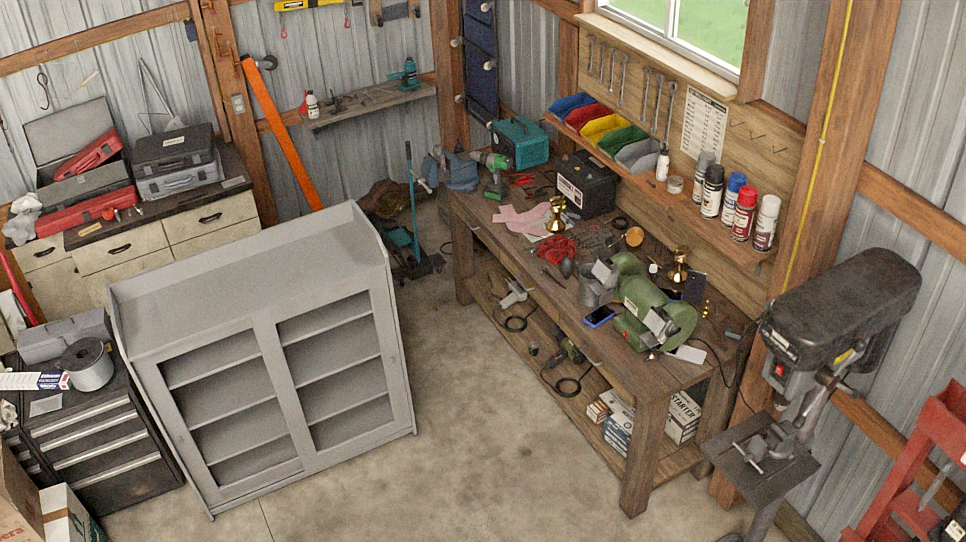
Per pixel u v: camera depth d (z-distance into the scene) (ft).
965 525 5.207
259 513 10.361
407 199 14.817
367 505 10.437
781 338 5.725
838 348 5.678
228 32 11.797
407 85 13.976
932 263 6.238
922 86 5.703
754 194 7.544
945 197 5.932
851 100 5.882
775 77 7.344
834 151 6.274
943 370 6.453
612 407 10.693
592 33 9.844
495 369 12.435
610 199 10.594
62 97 11.239
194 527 10.169
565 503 10.315
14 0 10.133
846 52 5.737
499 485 10.620
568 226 10.527
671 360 8.406
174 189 11.531
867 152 6.562
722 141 8.243
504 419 11.586
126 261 11.575
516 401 11.864
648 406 8.007
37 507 8.436
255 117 13.545
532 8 11.392
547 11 11.008
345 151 14.935
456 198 11.306
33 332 9.460
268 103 13.033
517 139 11.471
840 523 8.578
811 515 9.103
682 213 8.425
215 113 12.820
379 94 13.911
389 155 15.513
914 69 5.724
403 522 10.194
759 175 7.872
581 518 10.103
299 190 14.997
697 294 8.999
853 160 6.389
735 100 7.800
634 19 9.190
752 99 7.585
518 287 12.768
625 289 8.425
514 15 11.977
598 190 10.367
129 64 11.771
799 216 6.981
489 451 11.112
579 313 9.107
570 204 10.814
